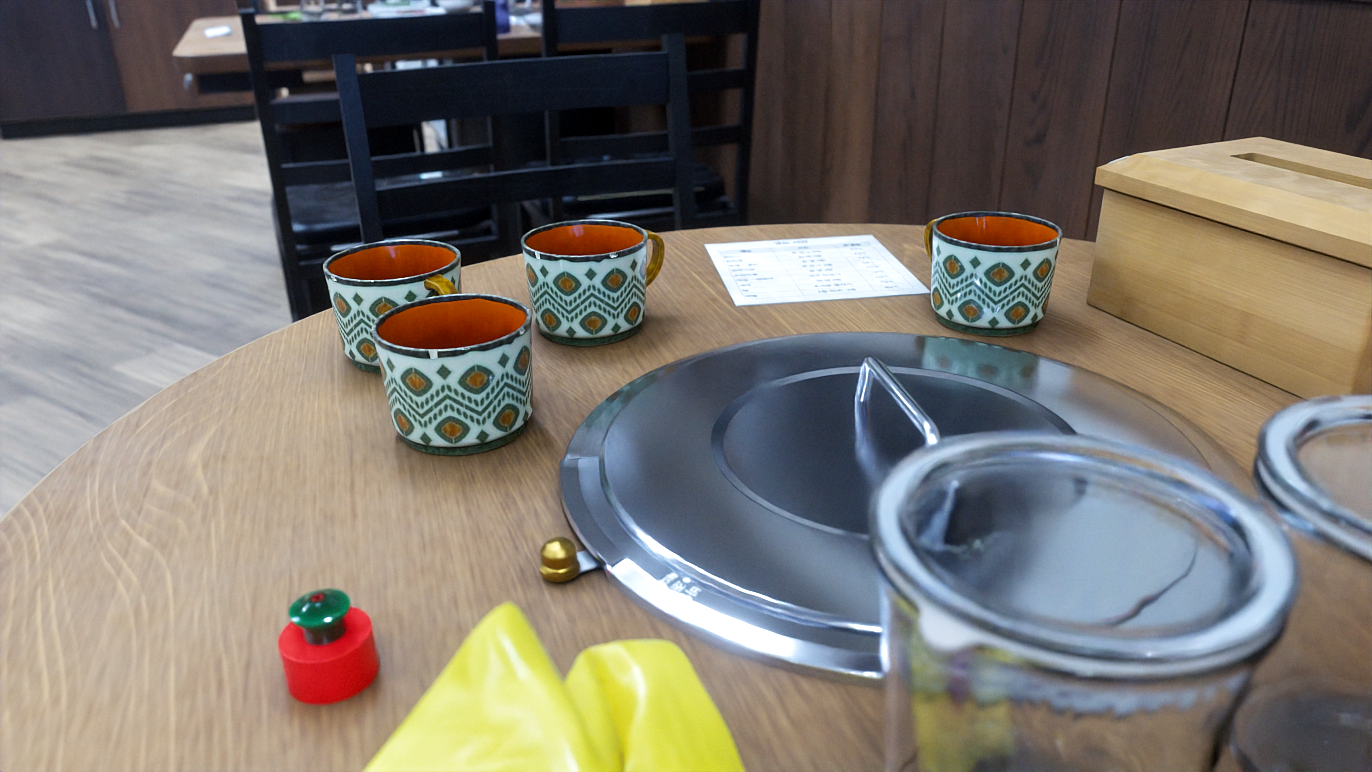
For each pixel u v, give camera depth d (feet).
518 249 8.984
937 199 5.783
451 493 1.721
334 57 3.728
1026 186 5.037
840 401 1.920
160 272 10.338
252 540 1.602
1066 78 4.652
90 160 14.988
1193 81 3.992
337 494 1.724
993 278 2.219
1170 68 4.087
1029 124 4.942
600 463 1.732
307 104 5.740
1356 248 1.823
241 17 5.392
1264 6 3.649
